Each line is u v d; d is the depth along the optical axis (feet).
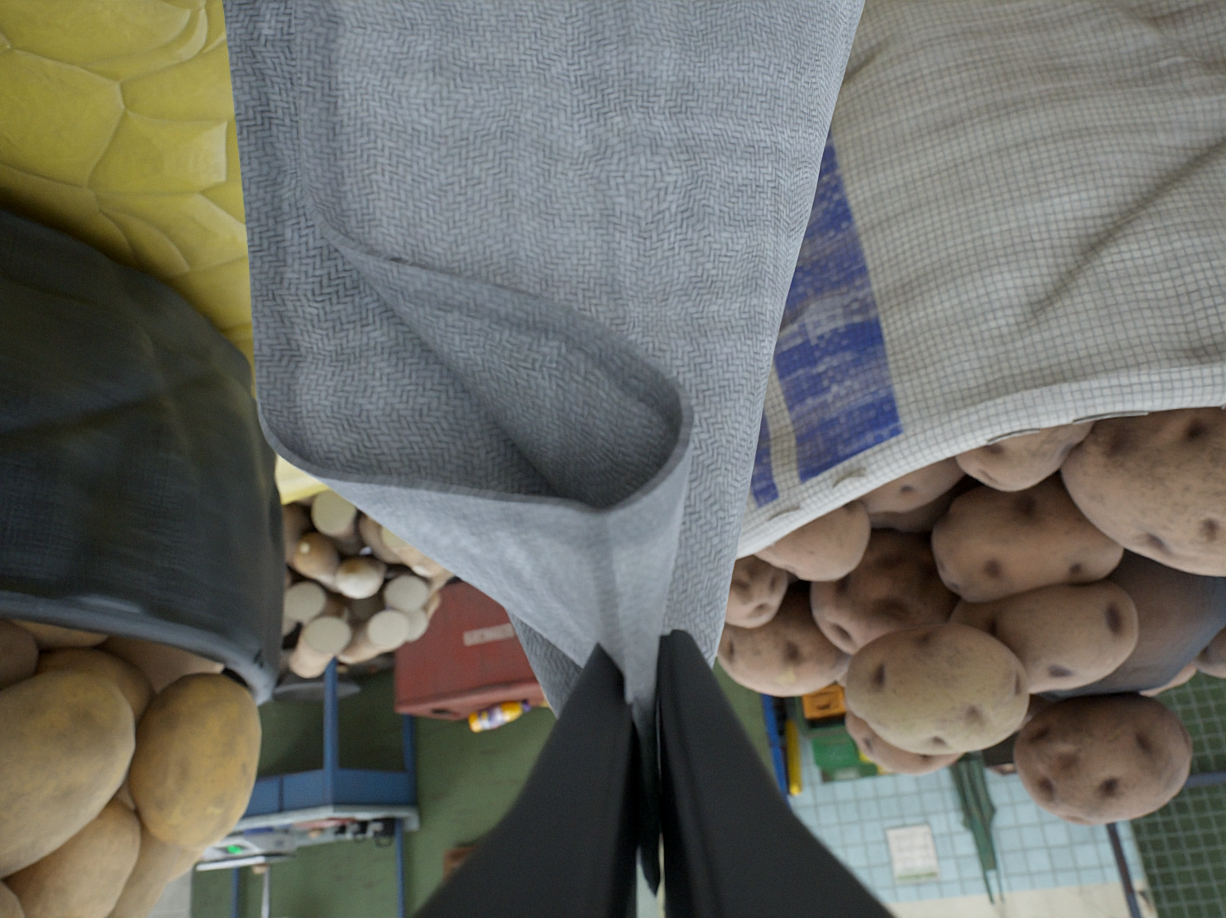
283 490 3.040
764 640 1.608
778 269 0.379
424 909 0.179
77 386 1.604
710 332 0.355
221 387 1.935
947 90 1.146
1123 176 1.061
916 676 1.231
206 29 1.420
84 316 1.659
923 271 1.096
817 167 0.415
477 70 0.343
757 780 0.216
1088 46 1.139
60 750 1.377
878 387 1.088
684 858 0.202
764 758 12.923
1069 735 1.433
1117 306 1.008
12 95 1.494
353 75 0.332
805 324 1.170
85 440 1.591
